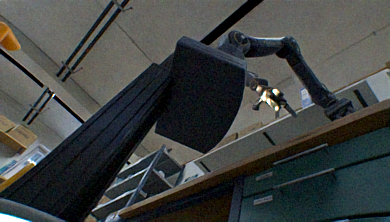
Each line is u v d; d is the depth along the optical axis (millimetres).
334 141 770
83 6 2946
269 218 706
